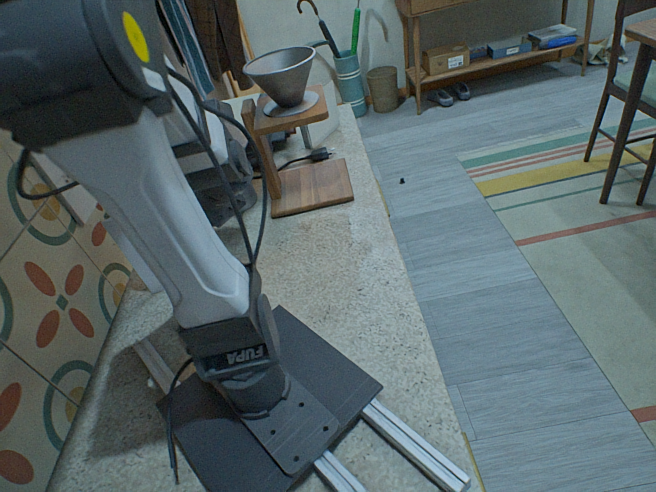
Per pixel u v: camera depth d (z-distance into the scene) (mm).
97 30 211
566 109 2602
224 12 1513
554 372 1371
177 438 466
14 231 514
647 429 1189
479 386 1387
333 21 2870
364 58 3045
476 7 2902
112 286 690
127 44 226
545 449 1207
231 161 466
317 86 771
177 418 484
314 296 622
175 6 1107
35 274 532
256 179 923
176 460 475
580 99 2659
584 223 1839
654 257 1627
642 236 1717
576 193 1996
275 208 793
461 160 2409
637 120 2349
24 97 226
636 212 1824
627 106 1603
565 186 2051
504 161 2314
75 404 553
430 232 2007
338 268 656
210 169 467
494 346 1486
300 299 623
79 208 633
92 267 647
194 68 1160
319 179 839
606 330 1440
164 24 1093
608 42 2976
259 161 424
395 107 3087
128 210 287
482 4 2894
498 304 1616
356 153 918
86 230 653
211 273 344
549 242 1797
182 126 380
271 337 412
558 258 1721
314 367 498
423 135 2725
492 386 1378
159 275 335
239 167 487
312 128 952
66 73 220
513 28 3014
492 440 1254
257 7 2773
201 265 335
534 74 3066
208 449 448
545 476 1157
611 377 1318
